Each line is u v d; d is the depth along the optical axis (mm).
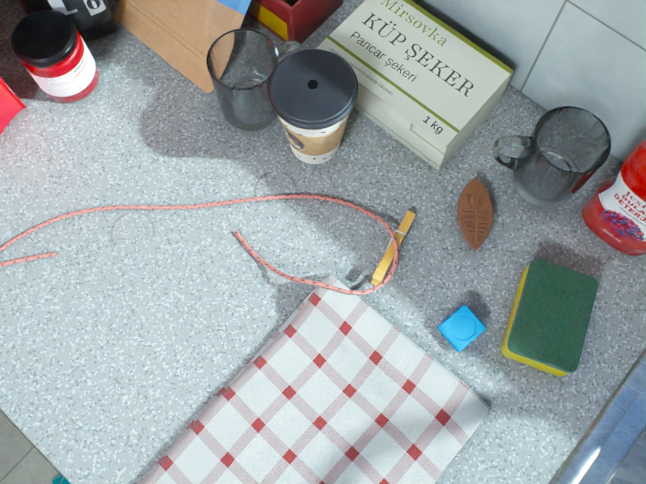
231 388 612
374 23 687
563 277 620
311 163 696
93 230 676
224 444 595
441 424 587
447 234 670
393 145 705
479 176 692
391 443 594
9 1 776
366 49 676
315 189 689
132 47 752
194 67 732
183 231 674
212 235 672
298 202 684
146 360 629
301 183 691
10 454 1459
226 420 602
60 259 665
